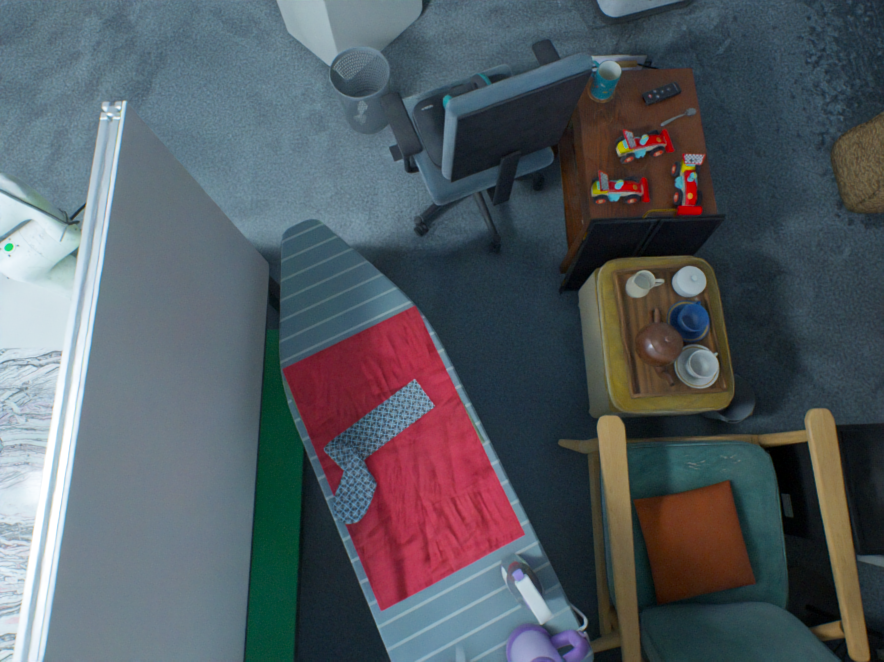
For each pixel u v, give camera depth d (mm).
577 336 2162
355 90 2458
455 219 2294
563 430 2070
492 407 2094
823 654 1358
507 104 1362
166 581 889
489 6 2569
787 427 2067
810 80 2453
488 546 1129
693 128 1829
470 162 1609
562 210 2301
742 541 1542
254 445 1315
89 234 746
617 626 1605
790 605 1891
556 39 2519
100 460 723
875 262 2231
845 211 2290
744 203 2303
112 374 753
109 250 751
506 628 1090
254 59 2504
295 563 1741
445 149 1531
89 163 2374
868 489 1556
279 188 2336
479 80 1824
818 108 2416
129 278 798
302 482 1817
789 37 2512
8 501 1301
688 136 1822
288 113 2430
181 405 950
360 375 1220
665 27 2531
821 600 1895
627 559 1413
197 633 996
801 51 2493
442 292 2213
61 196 2334
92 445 707
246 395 1267
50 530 649
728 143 2375
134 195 815
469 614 1097
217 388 1104
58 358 1389
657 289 1766
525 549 1127
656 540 1543
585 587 1931
